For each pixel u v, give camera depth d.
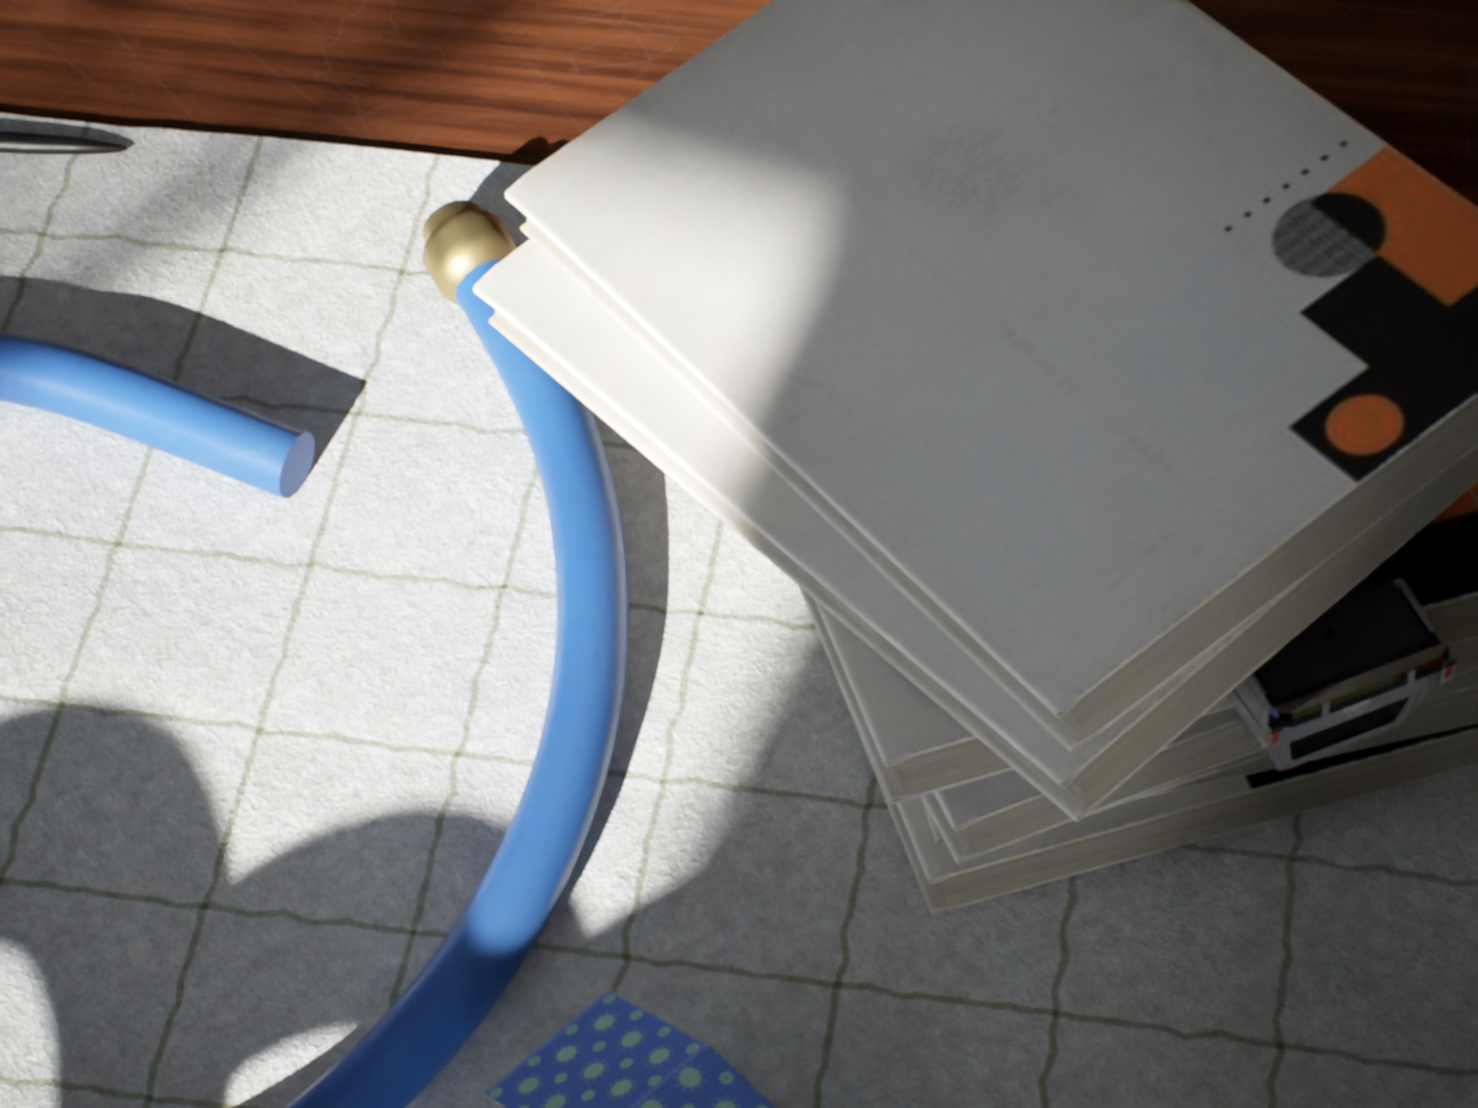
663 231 0.818
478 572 0.895
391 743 0.864
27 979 0.828
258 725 0.869
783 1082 0.804
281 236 0.969
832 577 0.764
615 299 0.810
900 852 0.840
